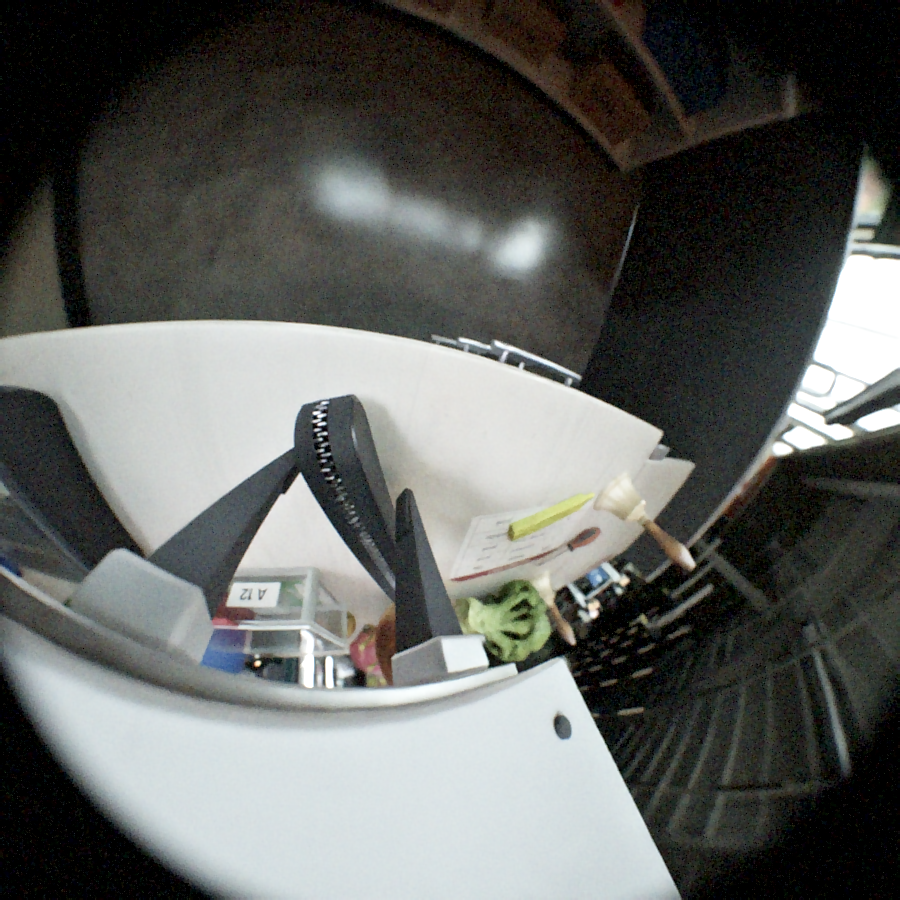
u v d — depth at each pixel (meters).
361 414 0.084
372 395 0.097
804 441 1.804
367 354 0.085
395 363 0.092
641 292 0.807
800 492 3.057
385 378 0.094
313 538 0.132
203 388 0.059
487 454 0.144
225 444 0.076
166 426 0.055
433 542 0.182
